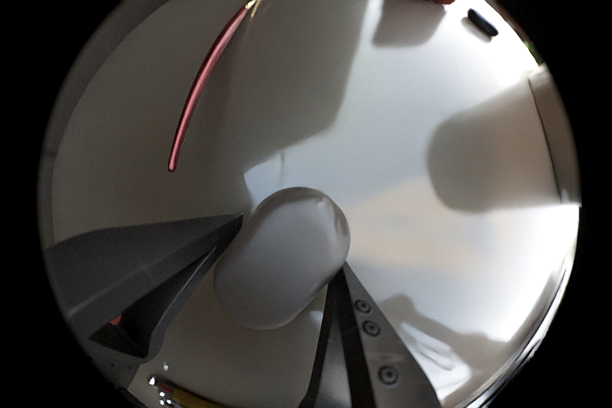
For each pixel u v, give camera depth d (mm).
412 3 90
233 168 88
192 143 89
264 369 83
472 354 77
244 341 84
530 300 74
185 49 93
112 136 93
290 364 83
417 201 85
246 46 91
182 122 66
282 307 56
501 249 81
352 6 90
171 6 102
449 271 82
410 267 83
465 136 85
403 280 83
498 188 83
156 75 93
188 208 88
